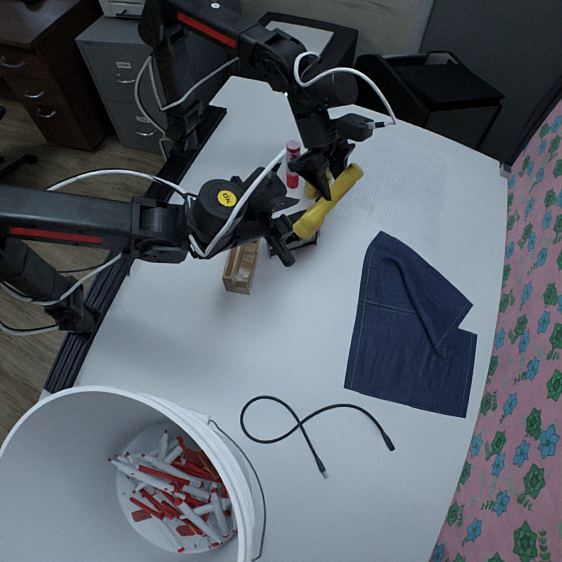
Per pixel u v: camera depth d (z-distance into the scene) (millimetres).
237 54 507
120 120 1620
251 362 728
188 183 878
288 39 484
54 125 1654
